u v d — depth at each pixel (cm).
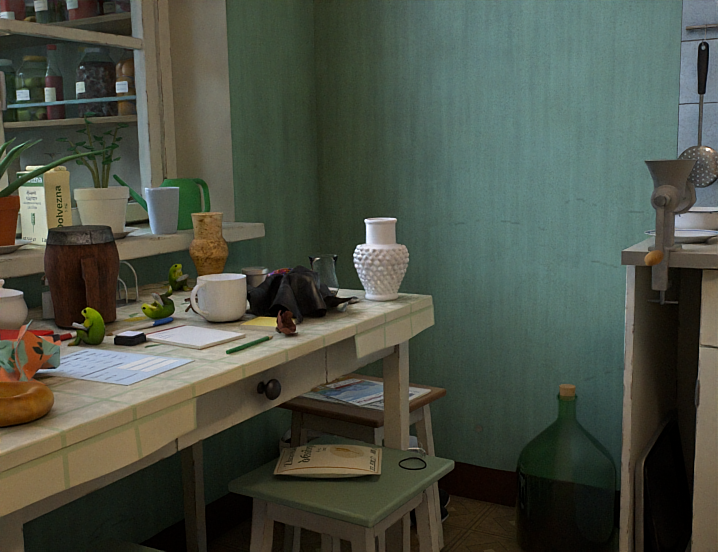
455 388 253.8
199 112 233.6
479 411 250.8
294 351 133.3
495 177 238.2
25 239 182.9
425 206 250.4
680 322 217.5
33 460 90.6
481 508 249.2
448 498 245.4
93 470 97.8
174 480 217.0
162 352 130.8
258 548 160.6
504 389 245.7
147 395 107.2
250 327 146.6
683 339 217.8
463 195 243.8
